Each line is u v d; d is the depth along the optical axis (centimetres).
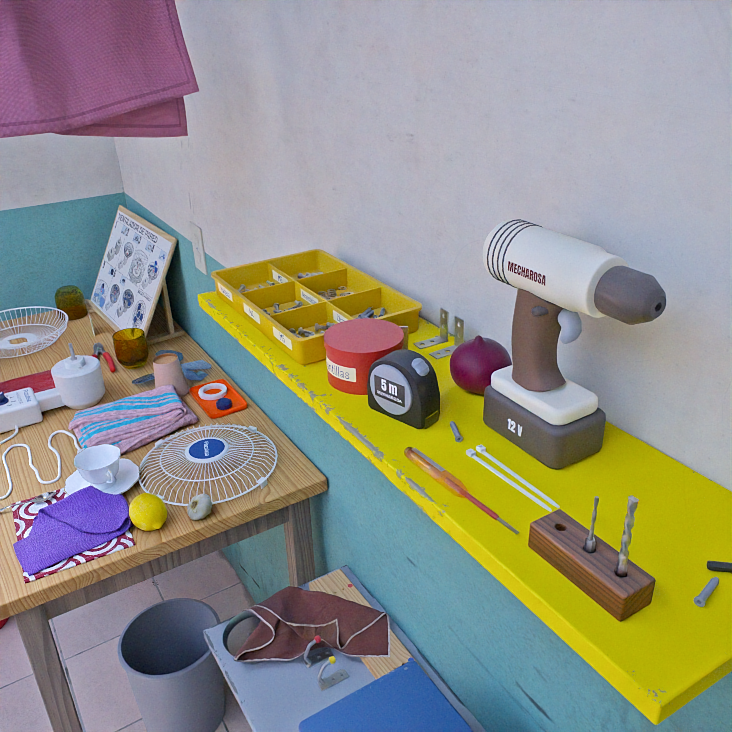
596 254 56.6
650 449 66.7
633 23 57.4
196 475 135.6
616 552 51.6
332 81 98.7
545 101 67.2
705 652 46.8
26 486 139.8
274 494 135.0
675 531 56.9
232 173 139.6
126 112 109.2
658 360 64.1
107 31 101.8
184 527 127.6
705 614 49.5
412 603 122.1
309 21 99.6
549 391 65.3
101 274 215.3
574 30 62.4
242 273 104.3
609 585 48.9
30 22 97.3
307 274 106.7
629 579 49.2
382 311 94.3
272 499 133.9
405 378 68.9
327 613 130.4
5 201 204.2
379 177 95.0
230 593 221.7
